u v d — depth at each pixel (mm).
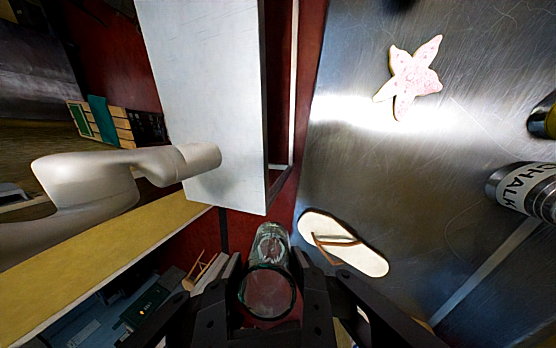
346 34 215
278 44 931
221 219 1755
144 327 54
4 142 1010
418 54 189
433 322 320
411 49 197
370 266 316
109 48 1459
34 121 1604
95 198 200
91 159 195
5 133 1227
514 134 190
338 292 72
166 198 913
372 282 346
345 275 74
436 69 195
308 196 329
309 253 386
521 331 203
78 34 1548
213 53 361
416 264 294
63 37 1651
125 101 1646
